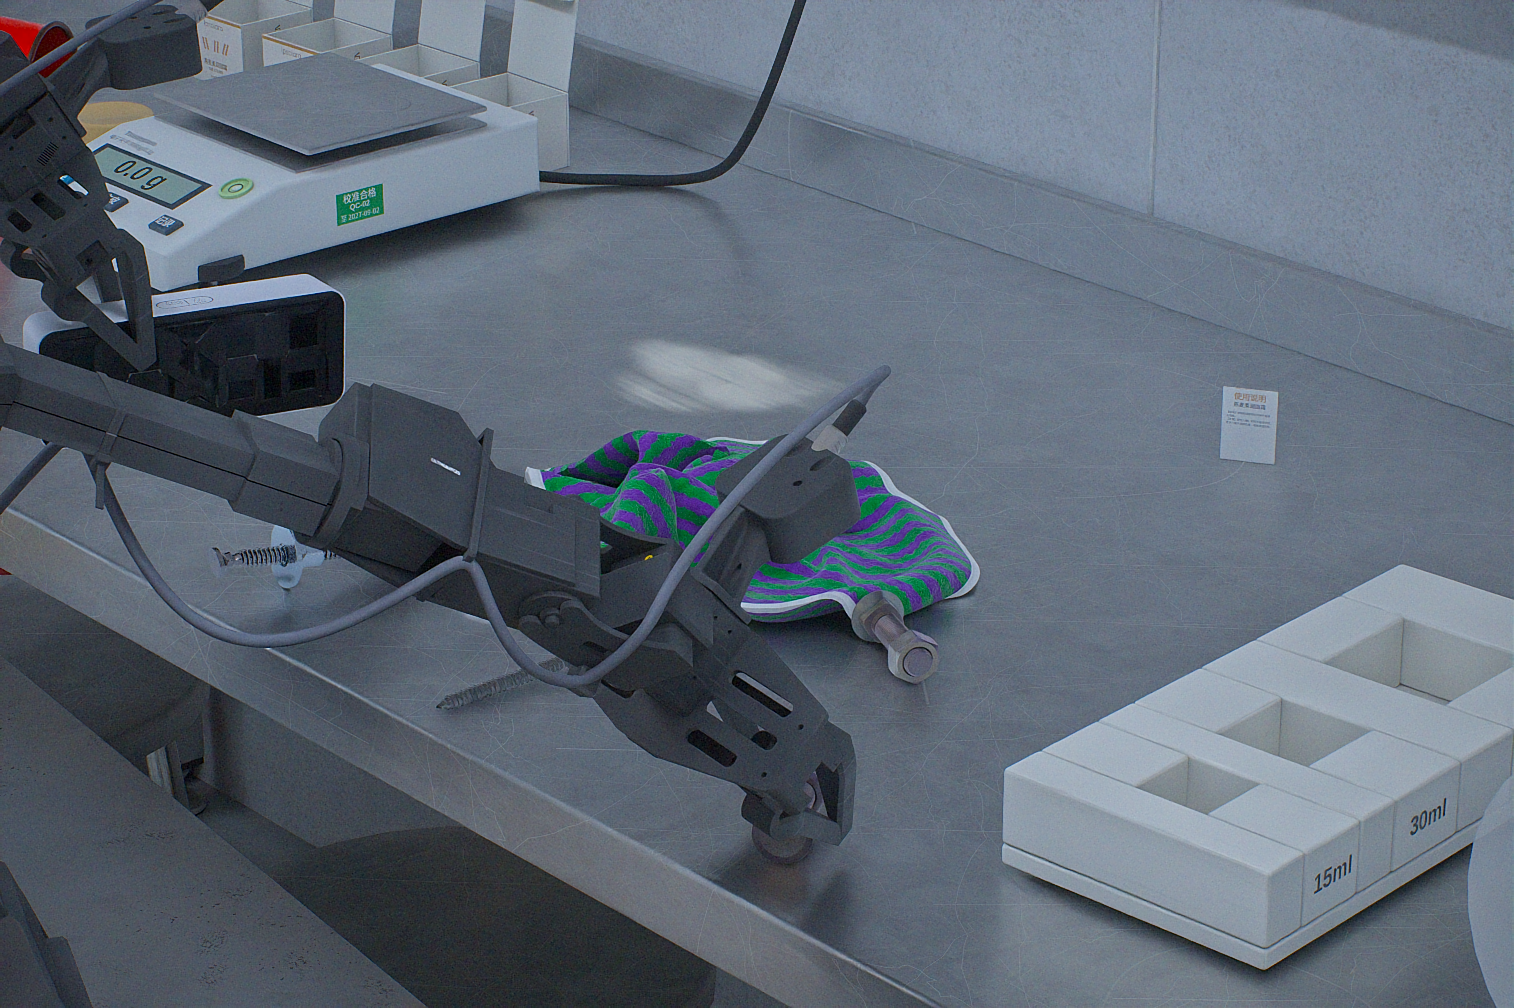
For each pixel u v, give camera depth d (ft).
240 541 6.595
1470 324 7.102
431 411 5.017
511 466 6.906
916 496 6.774
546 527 5.019
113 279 6.453
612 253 7.984
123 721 7.987
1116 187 7.803
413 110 8.042
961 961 5.253
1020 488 6.806
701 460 6.557
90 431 4.732
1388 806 5.326
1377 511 6.707
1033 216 7.886
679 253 7.984
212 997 5.971
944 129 8.139
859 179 8.258
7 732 6.832
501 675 6.097
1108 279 7.770
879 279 7.832
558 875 5.741
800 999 5.368
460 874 7.360
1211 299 7.570
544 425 7.090
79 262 6.186
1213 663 5.744
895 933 5.325
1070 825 5.366
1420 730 5.534
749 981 5.448
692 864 5.512
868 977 5.239
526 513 5.013
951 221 8.075
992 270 7.882
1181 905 5.264
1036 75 7.891
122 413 4.733
